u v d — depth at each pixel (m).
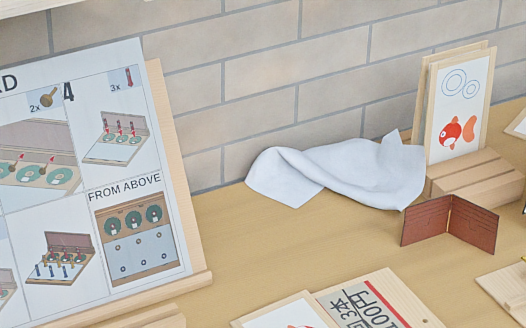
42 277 1.403
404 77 1.760
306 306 1.447
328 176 1.654
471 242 1.566
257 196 1.643
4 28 1.393
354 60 1.693
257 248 1.552
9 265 1.384
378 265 1.530
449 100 1.605
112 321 1.434
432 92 1.581
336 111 1.730
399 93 1.773
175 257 1.474
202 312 1.451
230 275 1.507
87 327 1.424
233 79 1.604
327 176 1.653
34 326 1.402
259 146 1.692
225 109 1.625
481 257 1.547
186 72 1.559
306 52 1.641
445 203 1.555
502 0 1.775
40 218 1.396
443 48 1.768
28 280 1.396
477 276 1.516
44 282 1.404
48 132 1.392
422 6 1.702
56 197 1.402
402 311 1.446
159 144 1.453
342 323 1.426
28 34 1.413
